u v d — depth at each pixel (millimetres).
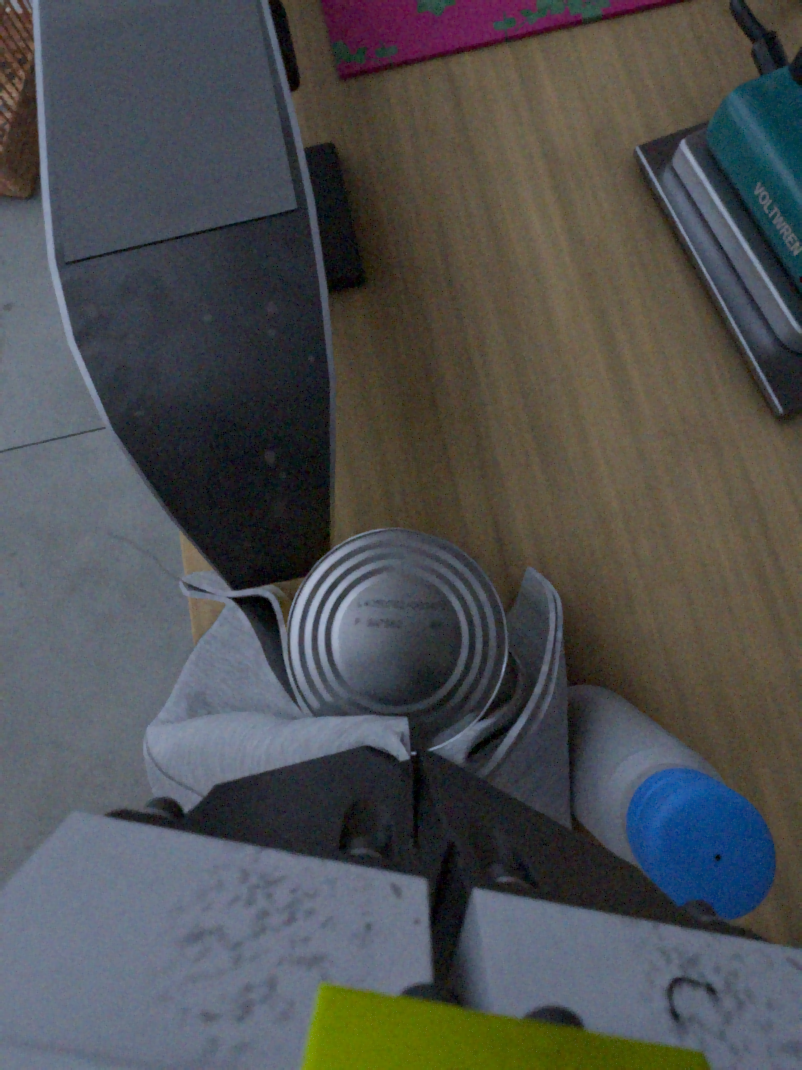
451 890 66
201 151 175
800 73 231
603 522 260
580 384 274
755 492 259
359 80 318
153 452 177
